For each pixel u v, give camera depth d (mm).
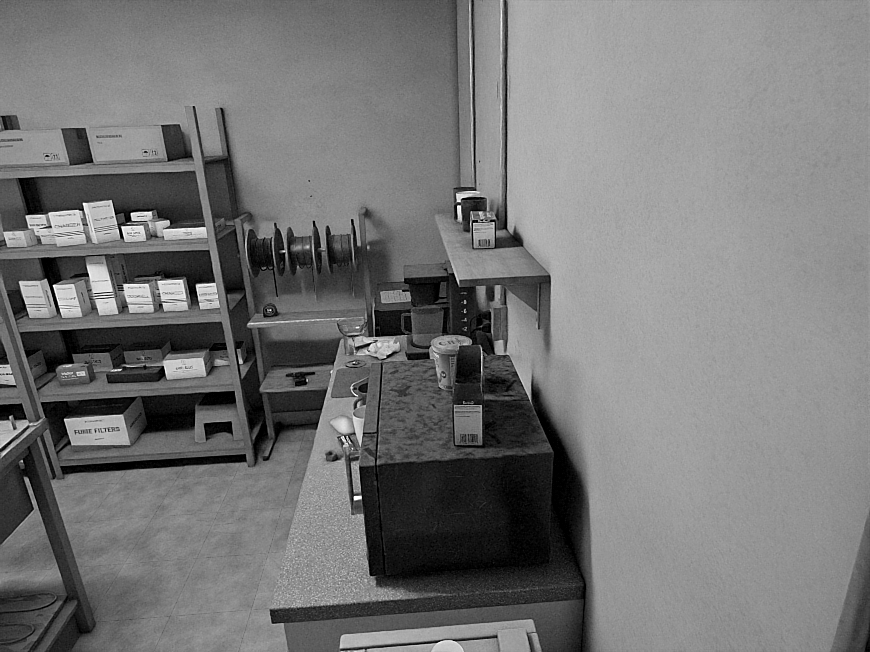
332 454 1536
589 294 977
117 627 2132
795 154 446
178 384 2942
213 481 2983
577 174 1007
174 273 3155
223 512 2742
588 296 983
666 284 683
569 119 1036
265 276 3194
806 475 454
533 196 1359
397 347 2211
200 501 2829
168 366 2977
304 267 3191
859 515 402
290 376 3177
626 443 843
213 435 3190
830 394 423
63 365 2991
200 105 2875
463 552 1103
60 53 2756
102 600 2257
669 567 718
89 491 2939
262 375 3164
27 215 2842
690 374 636
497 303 1846
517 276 1234
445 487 1049
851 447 406
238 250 3132
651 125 699
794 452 467
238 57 2812
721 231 557
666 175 667
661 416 717
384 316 2382
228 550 2496
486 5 1891
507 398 1240
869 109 374
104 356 3106
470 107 2309
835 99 402
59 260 3090
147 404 3411
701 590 638
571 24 994
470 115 2320
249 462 3090
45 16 2700
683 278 640
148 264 3128
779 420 484
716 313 575
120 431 3069
